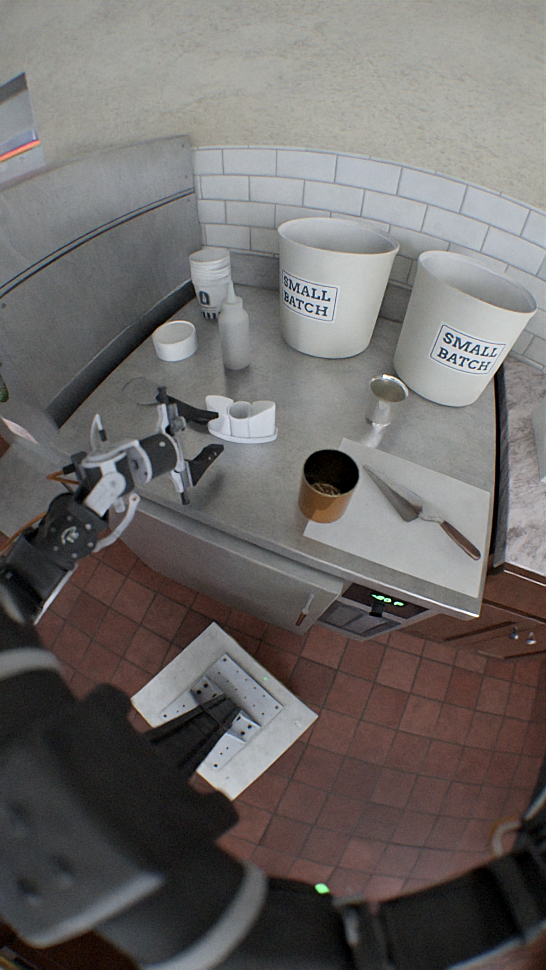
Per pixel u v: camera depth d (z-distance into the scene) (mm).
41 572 340
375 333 799
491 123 350
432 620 945
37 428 711
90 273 556
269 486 559
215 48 344
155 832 102
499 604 683
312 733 1066
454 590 474
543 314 650
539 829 116
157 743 260
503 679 1147
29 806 80
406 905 90
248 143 567
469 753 993
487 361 552
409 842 807
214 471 570
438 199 550
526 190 436
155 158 515
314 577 534
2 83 353
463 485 572
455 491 565
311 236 655
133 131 568
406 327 626
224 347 654
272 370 705
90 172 409
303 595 606
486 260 619
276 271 842
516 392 707
